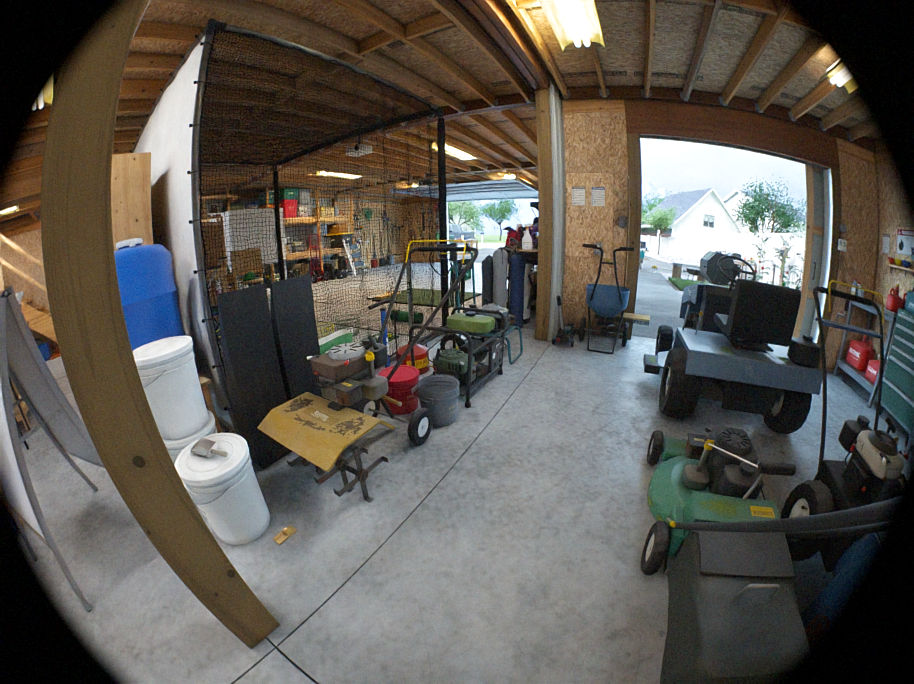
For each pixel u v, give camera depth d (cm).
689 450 110.7
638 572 85.3
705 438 110.9
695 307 263.3
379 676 57.9
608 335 342.0
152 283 111.2
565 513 118.7
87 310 31.3
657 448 132.1
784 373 117.0
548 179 279.1
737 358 132.1
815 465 102.4
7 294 34.5
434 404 179.6
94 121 23.3
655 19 123.5
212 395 165.7
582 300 340.4
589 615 73.7
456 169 734.5
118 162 105.8
